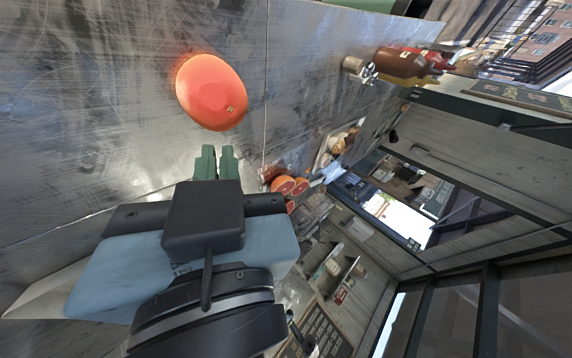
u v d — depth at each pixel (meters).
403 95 1.024
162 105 0.242
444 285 1.945
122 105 0.216
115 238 0.078
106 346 0.552
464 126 1.368
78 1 0.161
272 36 0.288
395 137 1.536
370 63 0.423
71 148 0.213
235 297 0.066
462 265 1.844
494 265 1.628
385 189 3.481
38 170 0.208
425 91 0.953
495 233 1.539
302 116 0.485
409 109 1.549
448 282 1.935
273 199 0.111
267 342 0.060
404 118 1.601
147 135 0.252
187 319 0.059
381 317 2.242
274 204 0.108
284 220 0.100
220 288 0.065
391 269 2.573
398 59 0.519
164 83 0.229
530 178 1.273
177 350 0.051
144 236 0.080
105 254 0.073
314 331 2.035
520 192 1.334
